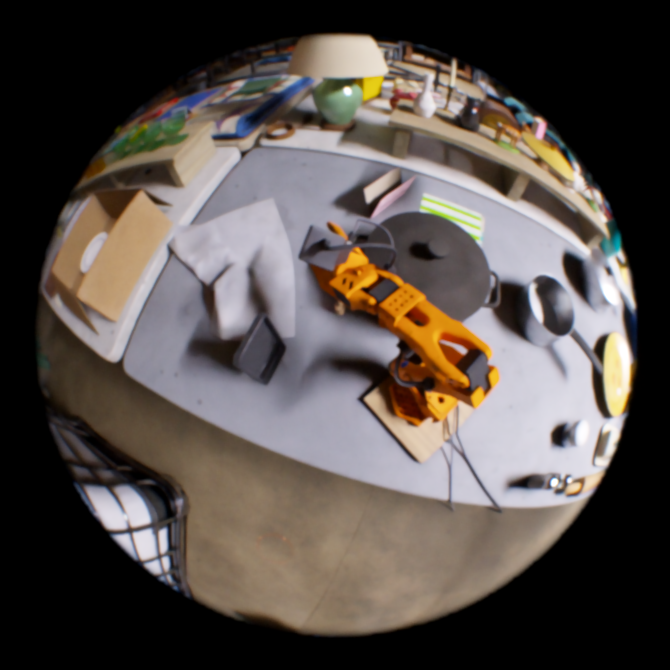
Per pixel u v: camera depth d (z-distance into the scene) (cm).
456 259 46.5
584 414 47.3
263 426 50.0
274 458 116.2
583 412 47.5
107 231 67.9
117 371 128.9
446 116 61.4
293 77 89.8
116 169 61.6
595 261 50.3
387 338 54.8
